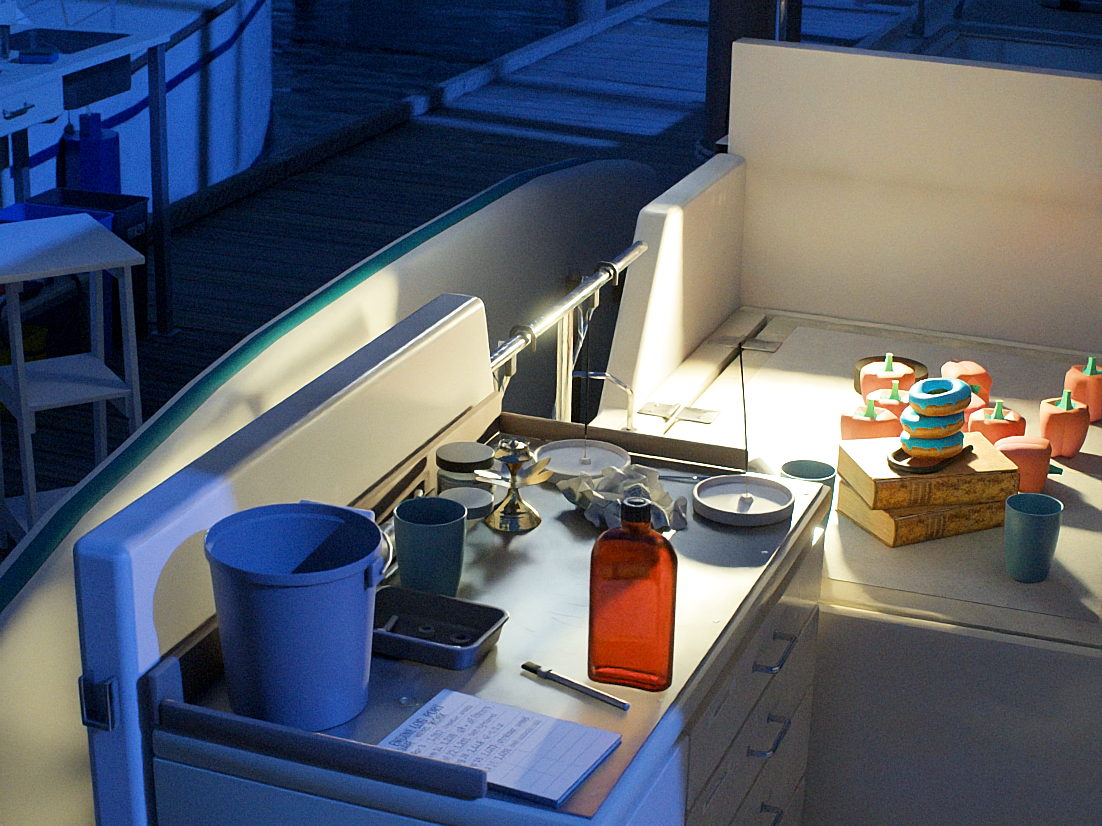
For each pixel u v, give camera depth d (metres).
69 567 2.885
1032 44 5.518
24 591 2.834
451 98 9.195
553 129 8.729
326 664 2.091
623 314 3.683
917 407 3.091
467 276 4.082
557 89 9.534
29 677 2.810
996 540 3.110
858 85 3.988
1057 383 3.798
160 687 2.107
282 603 2.049
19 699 2.796
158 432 3.149
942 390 3.129
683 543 2.592
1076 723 2.793
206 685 2.216
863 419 3.335
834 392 3.722
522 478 2.638
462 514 2.398
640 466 2.727
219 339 6.008
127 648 2.096
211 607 2.247
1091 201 3.897
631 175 4.998
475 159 8.180
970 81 3.906
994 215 3.976
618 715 2.169
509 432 2.933
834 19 11.664
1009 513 2.941
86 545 2.073
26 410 4.205
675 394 3.697
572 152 8.336
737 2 4.790
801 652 2.773
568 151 8.347
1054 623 2.844
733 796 2.510
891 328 4.099
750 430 3.531
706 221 3.904
